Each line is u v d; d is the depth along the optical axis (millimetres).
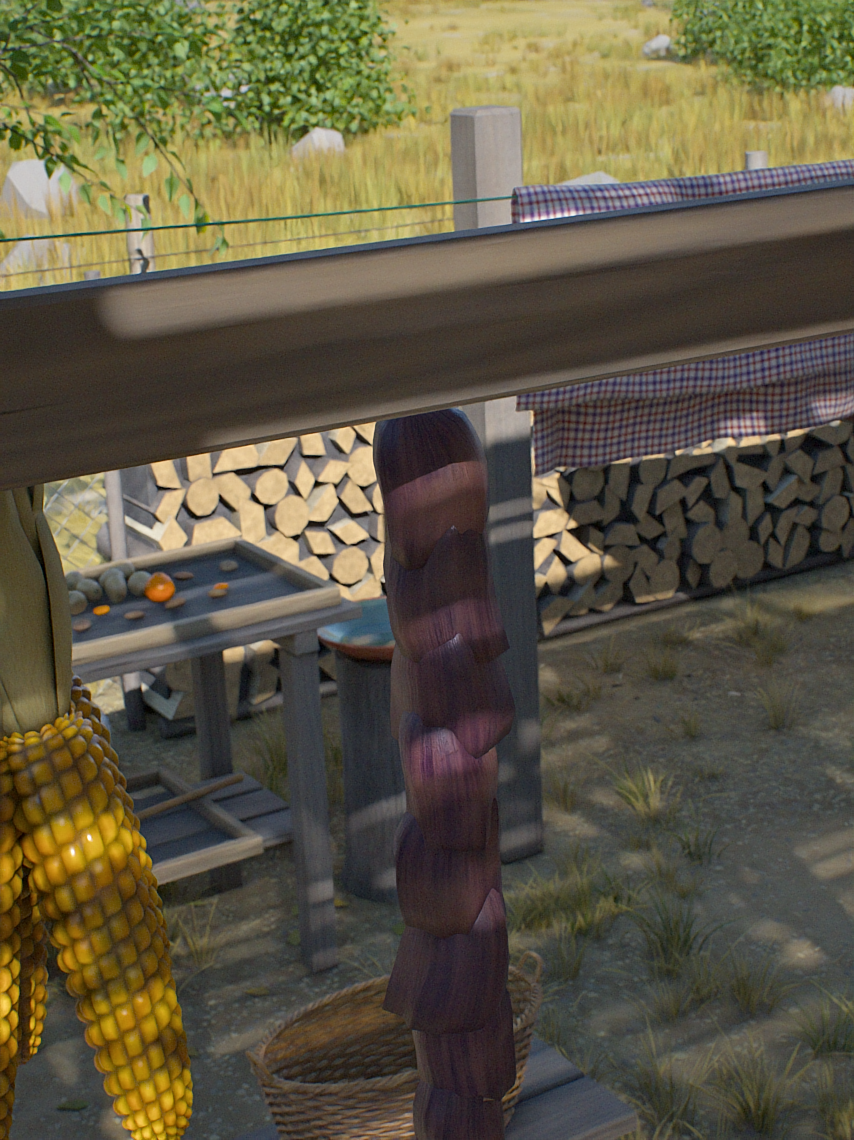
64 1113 3399
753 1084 3291
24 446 608
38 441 610
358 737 4031
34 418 608
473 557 779
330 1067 2568
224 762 4093
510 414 3956
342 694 4038
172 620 3626
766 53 26555
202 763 4106
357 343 663
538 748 4204
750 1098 3258
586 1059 3487
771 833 4329
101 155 4944
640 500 5607
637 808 4358
